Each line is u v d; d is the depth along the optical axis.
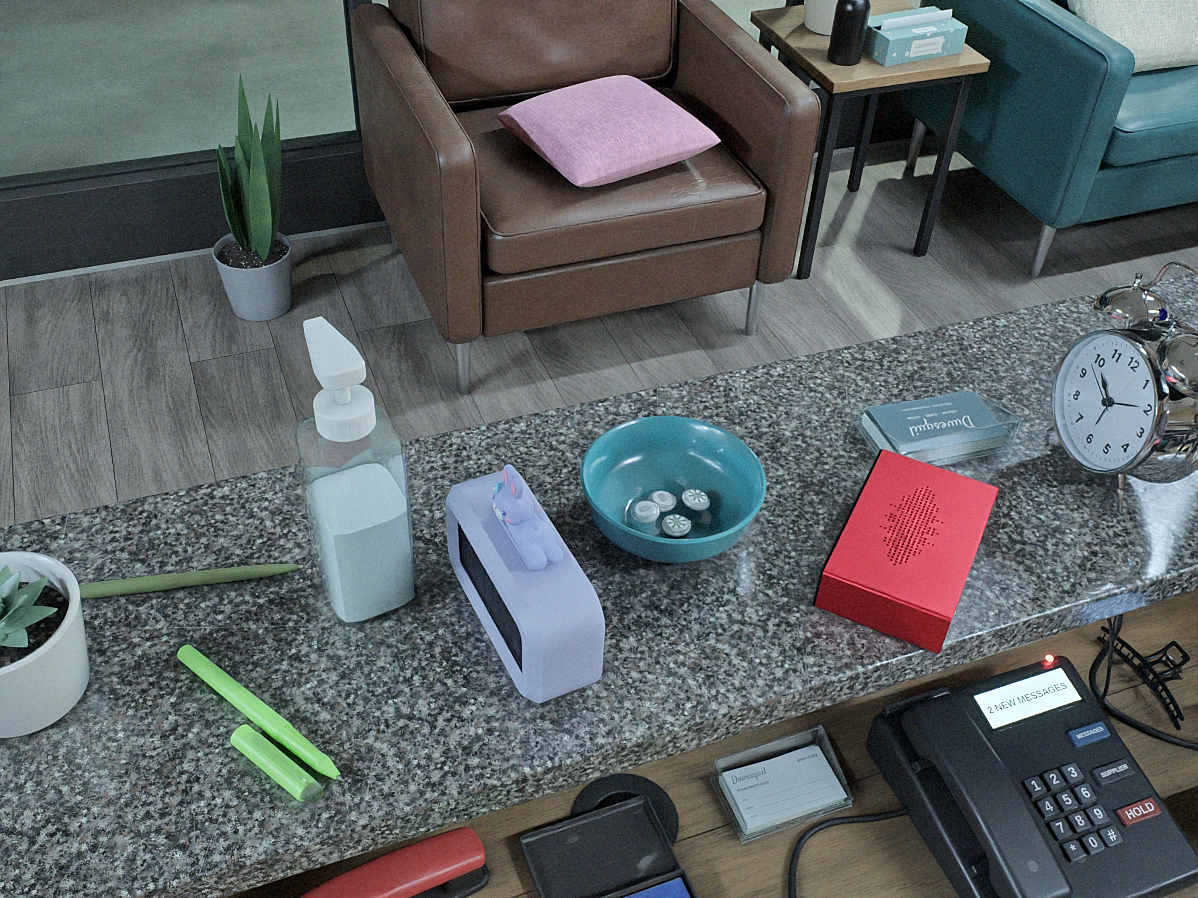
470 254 2.241
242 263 2.625
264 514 0.790
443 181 2.126
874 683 0.731
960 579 0.729
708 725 0.690
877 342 0.963
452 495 0.707
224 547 0.766
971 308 2.859
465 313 2.325
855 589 0.725
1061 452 0.872
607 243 2.330
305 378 2.551
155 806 0.628
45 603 0.663
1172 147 2.749
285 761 0.638
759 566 0.775
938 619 0.709
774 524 0.804
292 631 0.718
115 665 0.694
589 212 2.297
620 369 2.623
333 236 2.968
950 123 2.777
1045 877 0.865
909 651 0.728
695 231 2.391
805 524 0.805
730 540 0.742
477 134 2.494
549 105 2.386
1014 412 0.904
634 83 2.461
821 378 0.925
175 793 0.634
